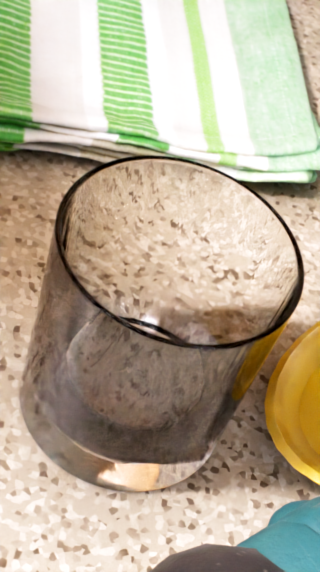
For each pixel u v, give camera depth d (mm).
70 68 502
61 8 528
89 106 487
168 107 505
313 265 485
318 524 108
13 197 454
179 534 380
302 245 491
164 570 102
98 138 469
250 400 427
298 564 103
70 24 521
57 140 462
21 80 484
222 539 384
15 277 428
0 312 415
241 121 515
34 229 447
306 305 469
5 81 478
